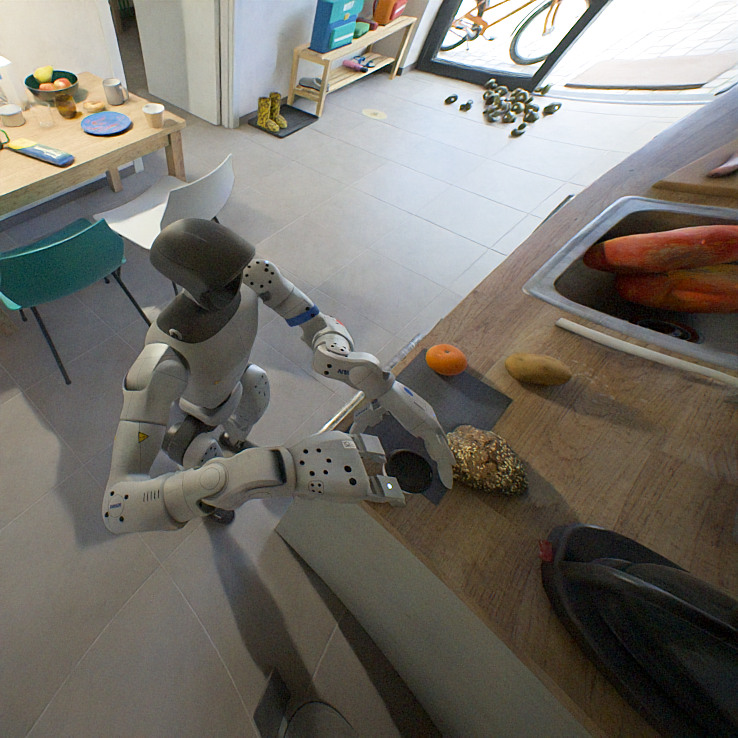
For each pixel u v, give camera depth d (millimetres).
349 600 1244
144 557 1402
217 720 1222
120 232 1777
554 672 606
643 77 3472
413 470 630
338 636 1297
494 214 2567
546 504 705
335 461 504
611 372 861
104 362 1884
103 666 1270
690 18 3933
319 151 3055
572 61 3807
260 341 1956
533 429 780
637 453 766
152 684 1250
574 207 1197
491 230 2471
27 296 1399
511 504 701
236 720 1222
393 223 2519
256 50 2962
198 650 1277
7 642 1311
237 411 1225
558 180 2776
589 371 860
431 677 1028
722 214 1147
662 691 584
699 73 3378
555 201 2637
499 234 2447
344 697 1245
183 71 3193
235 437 1457
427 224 2511
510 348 893
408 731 1233
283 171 2892
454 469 712
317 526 1014
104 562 1396
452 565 648
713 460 771
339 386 1804
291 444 1640
